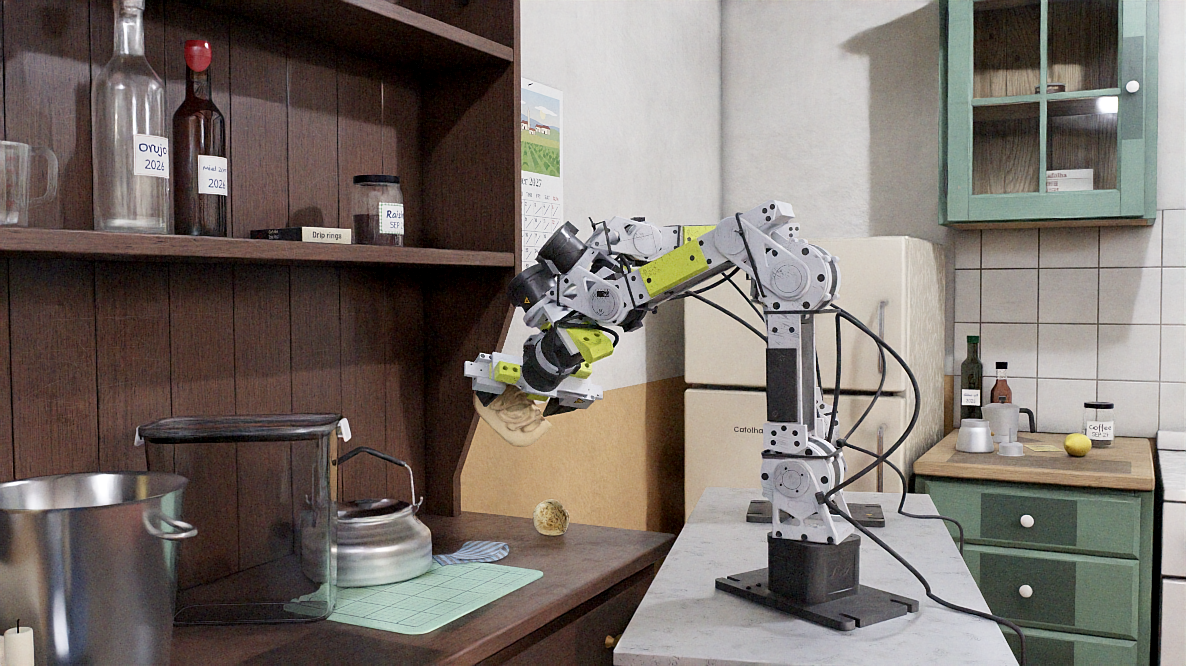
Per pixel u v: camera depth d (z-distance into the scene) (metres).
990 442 2.535
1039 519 2.317
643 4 2.739
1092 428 2.594
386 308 1.763
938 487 2.413
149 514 0.989
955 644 1.069
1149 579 2.240
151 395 1.340
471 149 1.799
